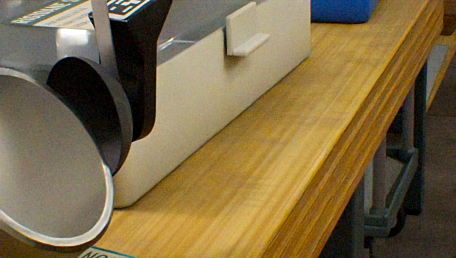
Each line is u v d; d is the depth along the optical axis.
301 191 0.413
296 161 0.440
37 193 0.345
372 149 0.554
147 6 0.329
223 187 0.416
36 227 0.340
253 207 0.397
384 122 0.586
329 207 0.463
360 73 0.556
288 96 0.524
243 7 0.480
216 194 0.410
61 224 0.330
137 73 0.339
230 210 0.395
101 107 0.349
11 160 0.354
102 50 0.339
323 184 0.451
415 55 0.679
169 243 0.370
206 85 0.455
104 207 0.313
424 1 0.709
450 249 2.104
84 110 0.352
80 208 0.326
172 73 0.422
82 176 0.329
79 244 0.297
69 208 0.331
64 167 0.335
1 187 0.362
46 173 0.341
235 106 0.489
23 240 0.284
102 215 0.311
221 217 0.389
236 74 0.486
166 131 0.422
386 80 0.583
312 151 0.450
